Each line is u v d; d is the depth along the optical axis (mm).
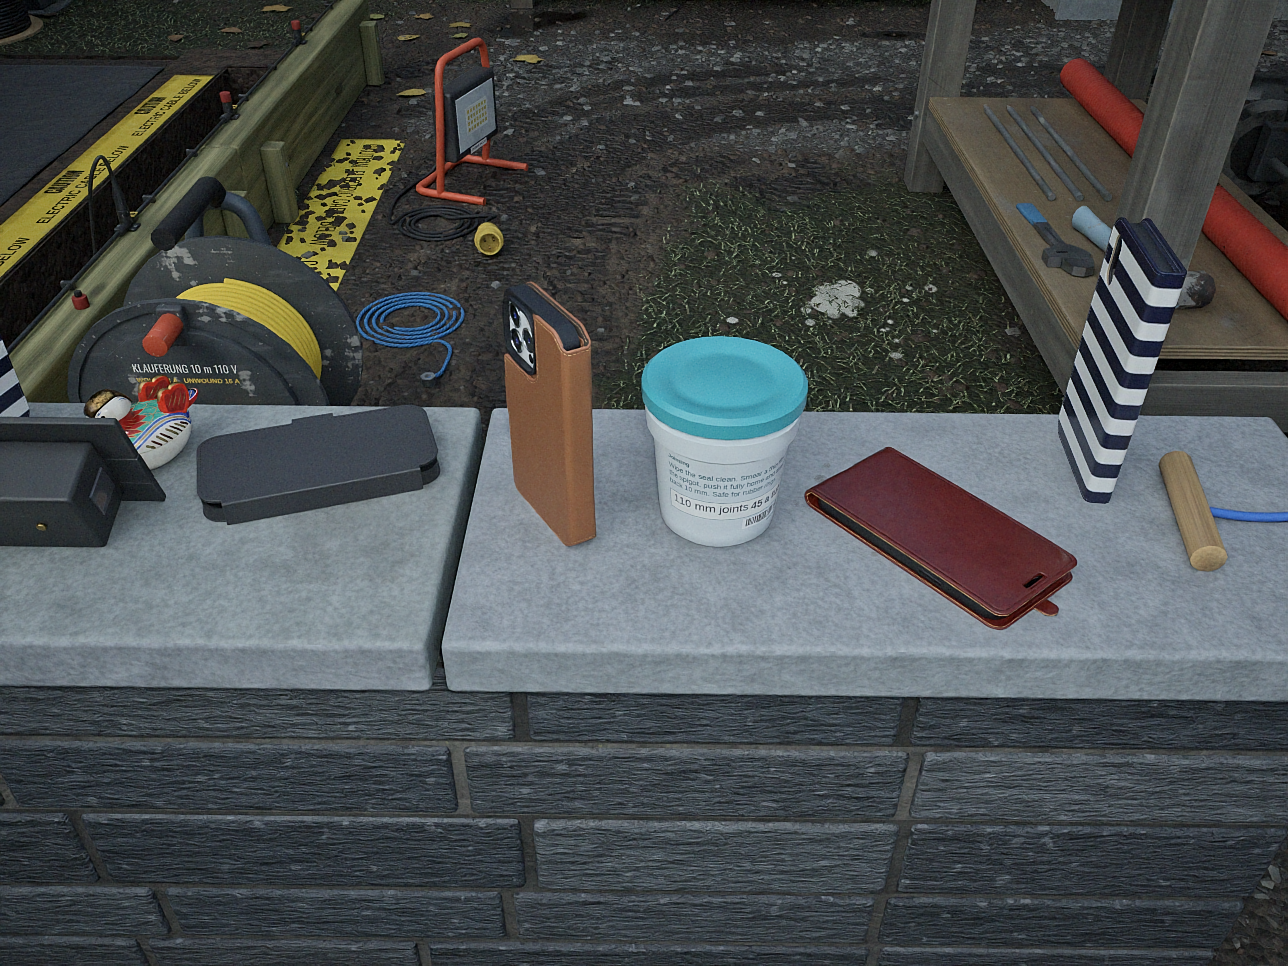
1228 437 776
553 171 2359
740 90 2811
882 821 740
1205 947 823
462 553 671
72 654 613
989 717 668
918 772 708
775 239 2084
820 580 652
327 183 2284
